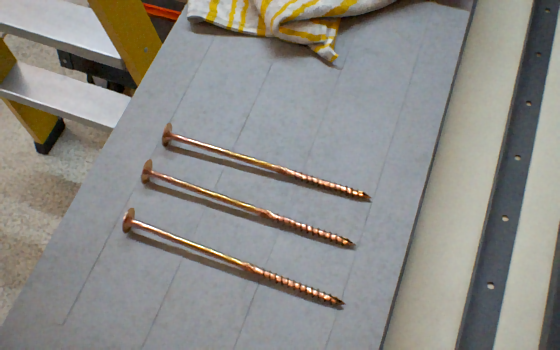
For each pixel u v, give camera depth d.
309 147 0.730
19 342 0.619
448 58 0.796
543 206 0.801
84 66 1.799
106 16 1.095
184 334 0.623
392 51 0.802
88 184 0.708
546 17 0.959
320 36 0.790
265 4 0.791
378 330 0.624
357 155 0.725
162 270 0.656
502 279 0.750
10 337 0.621
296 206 0.693
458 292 0.745
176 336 0.622
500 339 0.717
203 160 0.723
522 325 0.725
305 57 0.798
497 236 0.778
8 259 1.681
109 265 0.659
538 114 0.869
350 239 0.673
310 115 0.753
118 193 0.702
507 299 0.740
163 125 0.746
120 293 0.644
